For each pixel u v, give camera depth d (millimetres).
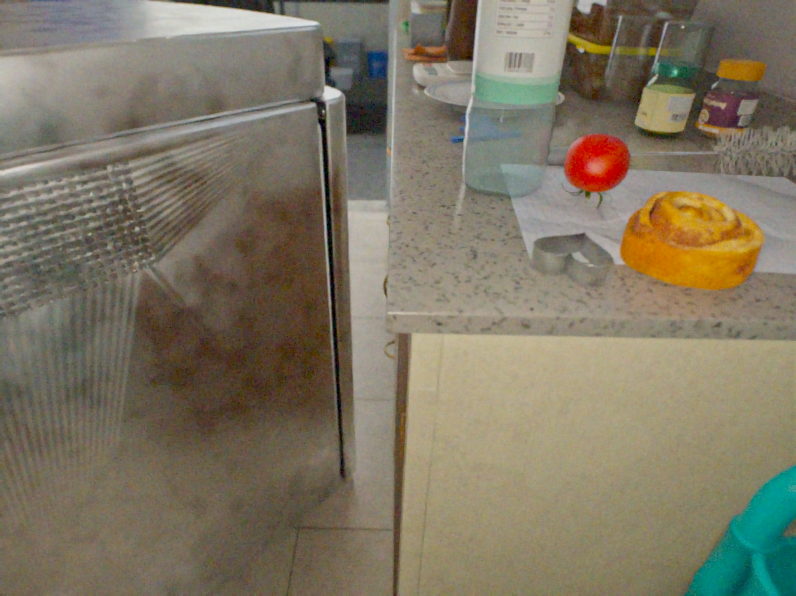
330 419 1013
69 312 557
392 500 1173
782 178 586
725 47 841
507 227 460
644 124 718
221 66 585
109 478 683
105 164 523
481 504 467
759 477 442
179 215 606
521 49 438
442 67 1034
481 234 447
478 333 353
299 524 1118
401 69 1143
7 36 523
